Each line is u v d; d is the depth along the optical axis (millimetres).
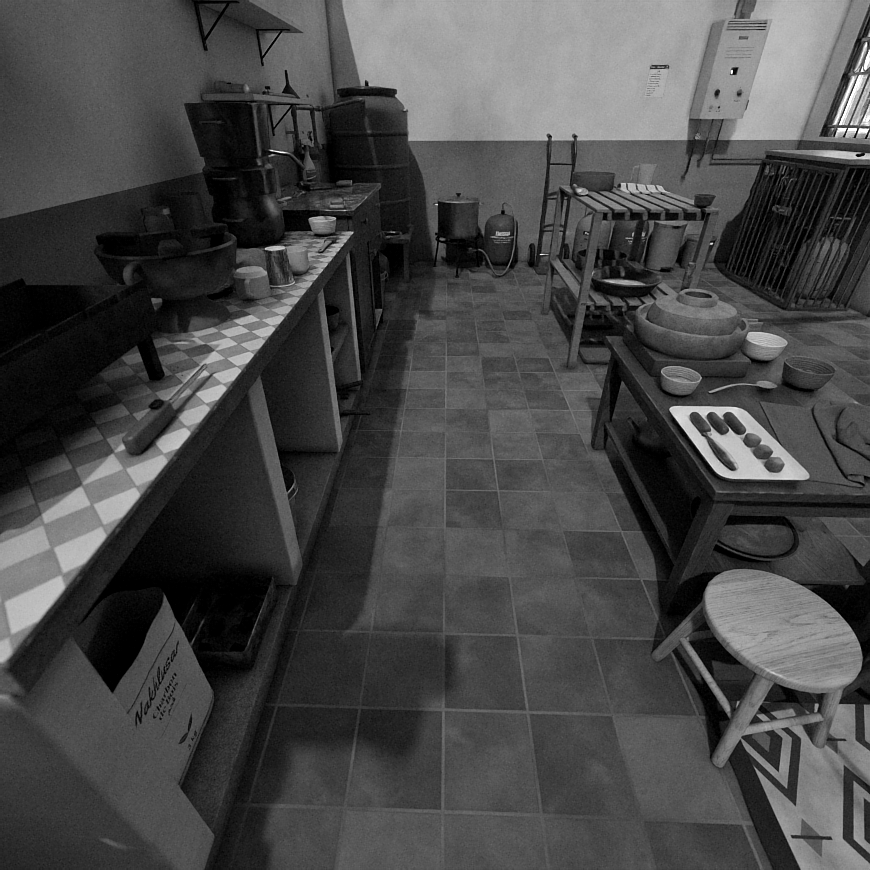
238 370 892
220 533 1234
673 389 1385
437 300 3636
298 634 1296
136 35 1426
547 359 2751
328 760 1042
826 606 1014
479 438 2080
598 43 3674
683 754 1050
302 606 1370
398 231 3914
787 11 3538
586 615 1342
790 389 1446
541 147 4068
